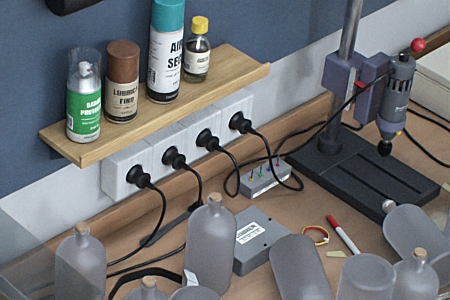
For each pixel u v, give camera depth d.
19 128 1.937
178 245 2.264
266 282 2.203
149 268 2.157
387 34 2.654
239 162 2.466
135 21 2.004
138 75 1.971
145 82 2.094
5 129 1.916
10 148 1.946
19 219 2.098
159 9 1.941
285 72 2.449
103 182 2.199
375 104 2.330
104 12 1.941
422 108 2.649
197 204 2.223
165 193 2.337
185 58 2.081
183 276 2.129
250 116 2.360
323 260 2.257
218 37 2.183
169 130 2.228
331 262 2.255
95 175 2.185
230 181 2.417
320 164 2.437
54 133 1.969
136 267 2.206
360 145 2.494
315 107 2.564
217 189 2.396
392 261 2.267
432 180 2.459
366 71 2.285
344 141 2.501
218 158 2.404
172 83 2.026
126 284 2.177
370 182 2.403
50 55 1.904
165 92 2.032
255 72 2.123
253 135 2.454
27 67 1.882
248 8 2.203
